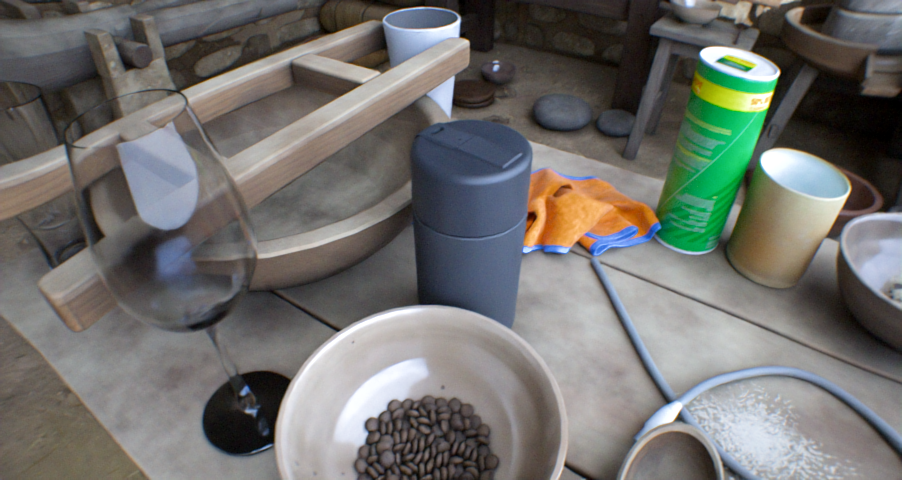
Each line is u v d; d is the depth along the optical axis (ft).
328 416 1.044
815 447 1.072
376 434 1.061
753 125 1.308
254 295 1.469
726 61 1.308
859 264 1.413
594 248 1.572
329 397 1.056
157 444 1.100
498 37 8.959
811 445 1.078
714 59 1.319
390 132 1.809
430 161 0.997
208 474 1.052
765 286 1.479
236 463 1.075
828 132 6.506
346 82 1.571
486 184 0.960
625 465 0.964
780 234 1.353
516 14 8.536
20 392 3.445
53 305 0.838
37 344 1.314
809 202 1.261
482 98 6.820
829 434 1.097
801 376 1.208
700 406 1.174
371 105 1.436
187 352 1.308
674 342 1.326
